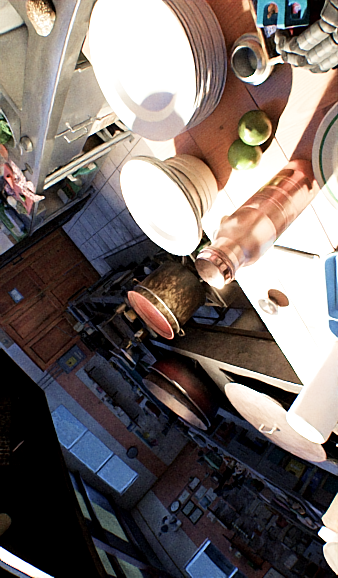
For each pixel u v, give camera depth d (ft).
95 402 19.546
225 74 1.408
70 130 4.060
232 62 1.272
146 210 2.142
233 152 1.576
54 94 2.755
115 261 14.508
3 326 15.556
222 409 7.121
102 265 16.642
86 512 14.651
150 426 21.411
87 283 17.923
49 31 2.103
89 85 3.176
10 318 15.686
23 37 3.626
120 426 20.288
